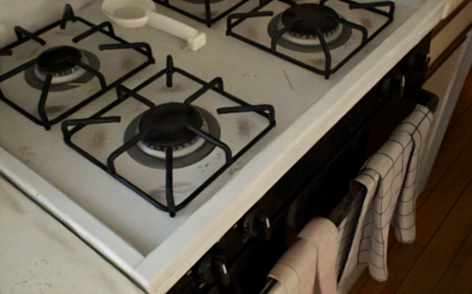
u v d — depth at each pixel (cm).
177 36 91.9
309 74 84.2
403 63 95.4
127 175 69.1
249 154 71.4
